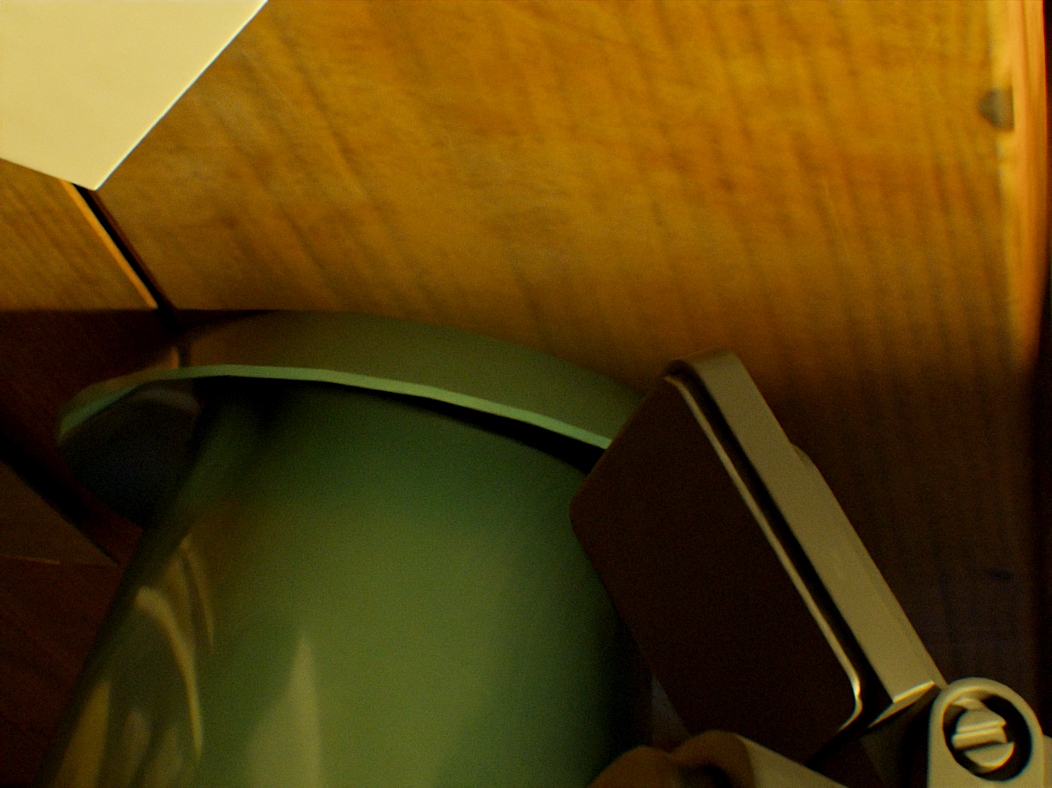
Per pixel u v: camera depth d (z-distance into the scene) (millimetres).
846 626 263
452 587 503
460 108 430
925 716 265
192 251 502
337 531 506
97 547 664
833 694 264
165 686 499
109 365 565
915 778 262
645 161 435
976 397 496
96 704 510
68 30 395
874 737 267
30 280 530
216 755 486
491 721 494
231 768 483
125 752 495
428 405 520
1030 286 457
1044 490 558
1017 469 525
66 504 659
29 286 533
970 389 494
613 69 409
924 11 377
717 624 277
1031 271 453
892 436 521
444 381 496
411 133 441
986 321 466
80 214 496
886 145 415
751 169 431
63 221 501
